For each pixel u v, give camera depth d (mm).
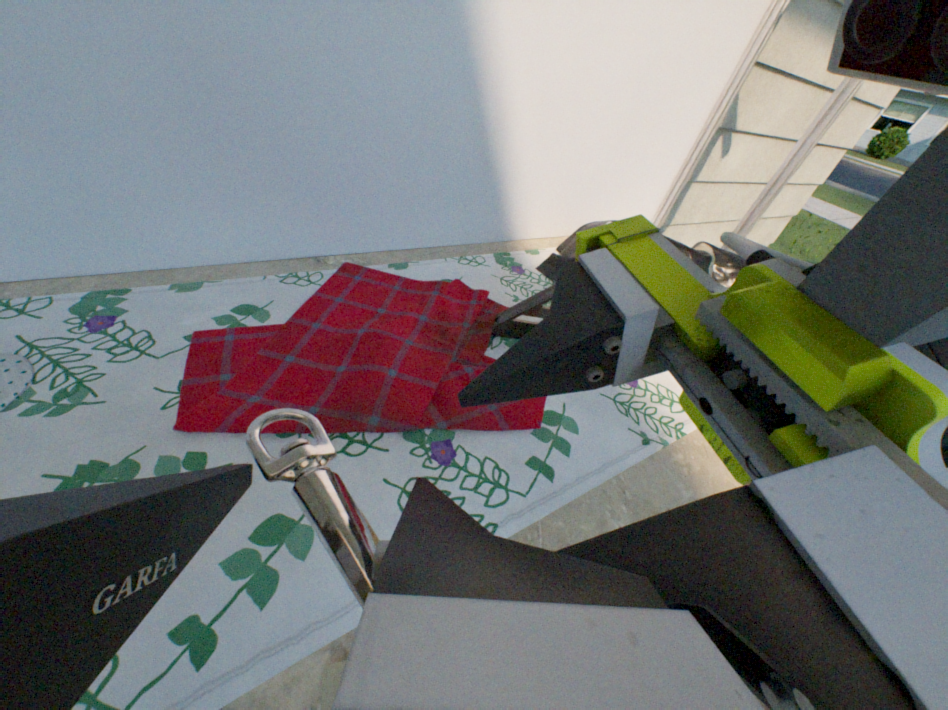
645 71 538
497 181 544
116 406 279
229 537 230
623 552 76
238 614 204
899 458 72
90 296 356
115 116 310
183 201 374
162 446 263
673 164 718
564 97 503
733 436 97
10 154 296
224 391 303
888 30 69
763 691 73
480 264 556
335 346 365
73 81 286
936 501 65
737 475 116
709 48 567
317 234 465
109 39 281
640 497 310
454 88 426
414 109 421
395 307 435
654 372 137
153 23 286
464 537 57
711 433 124
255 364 331
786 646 59
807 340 79
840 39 78
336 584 223
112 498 59
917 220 71
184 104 325
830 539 64
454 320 429
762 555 67
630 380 138
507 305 487
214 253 422
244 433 283
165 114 324
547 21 426
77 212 340
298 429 284
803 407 84
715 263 614
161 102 318
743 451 95
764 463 89
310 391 320
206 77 321
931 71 67
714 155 830
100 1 267
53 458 244
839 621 59
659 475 331
